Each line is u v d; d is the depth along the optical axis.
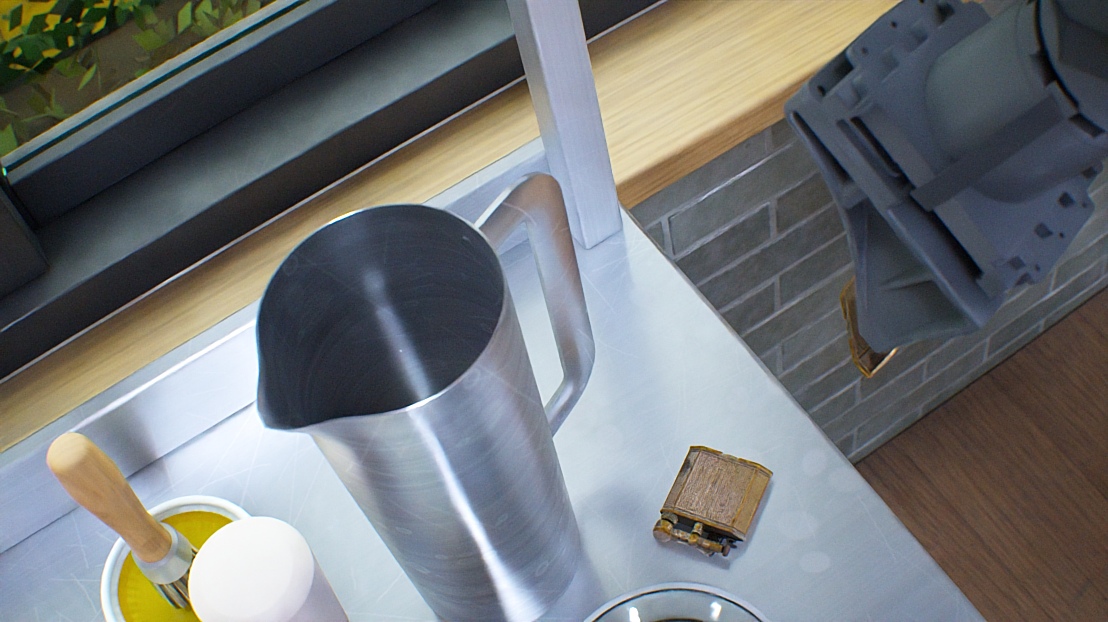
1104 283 1.668
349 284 0.553
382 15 0.902
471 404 0.489
